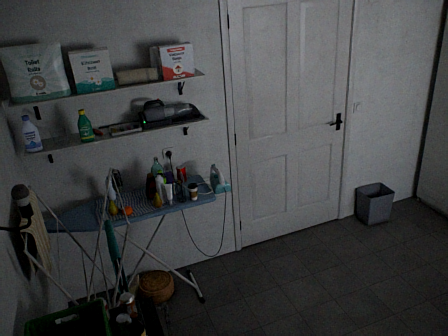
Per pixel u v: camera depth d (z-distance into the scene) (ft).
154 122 8.811
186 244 11.244
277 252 11.804
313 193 12.246
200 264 11.553
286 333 9.304
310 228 12.711
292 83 10.418
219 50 9.343
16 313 5.415
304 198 12.194
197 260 11.618
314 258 11.479
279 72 10.165
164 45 8.350
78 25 8.069
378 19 10.580
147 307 6.383
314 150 11.608
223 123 10.144
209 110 9.860
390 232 12.293
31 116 8.432
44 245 6.662
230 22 9.179
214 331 9.477
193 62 8.819
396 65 11.411
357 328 9.304
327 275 10.857
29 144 8.008
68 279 10.319
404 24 10.946
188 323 9.730
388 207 12.535
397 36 11.021
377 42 10.860
